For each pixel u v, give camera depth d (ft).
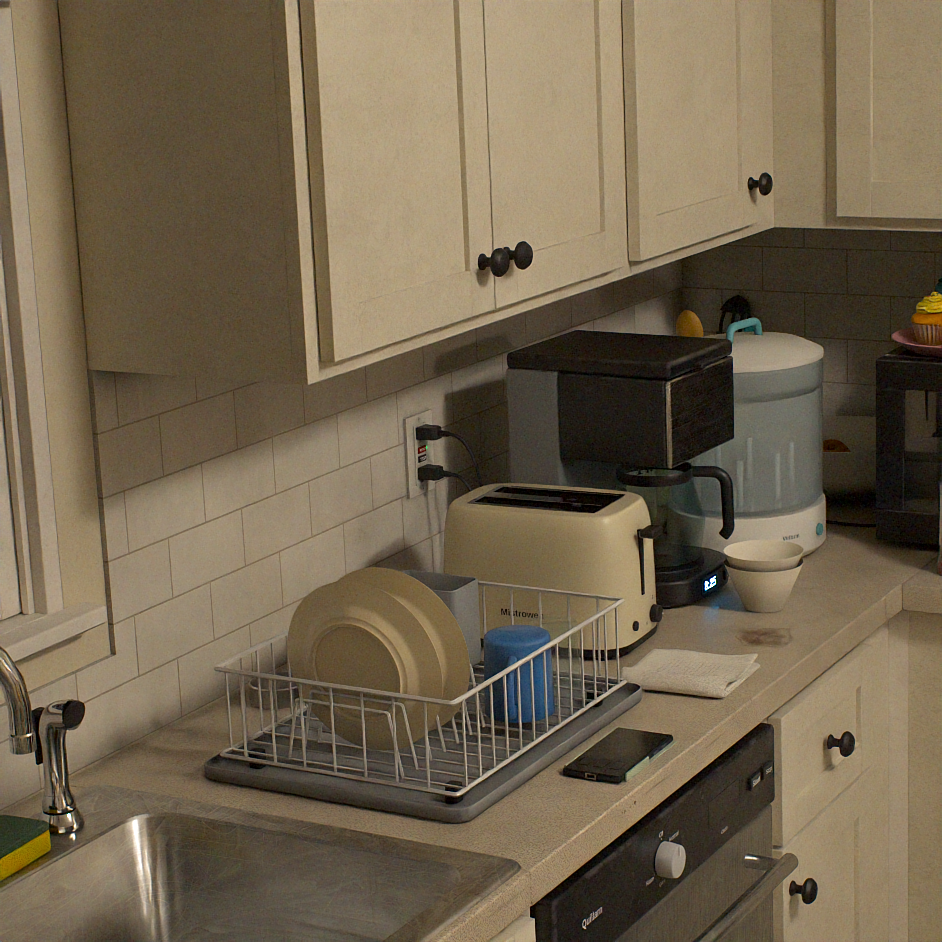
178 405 9.027
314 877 7.913
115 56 8.172
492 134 8.938
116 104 8.217
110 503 8.705
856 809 10.417
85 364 8.552
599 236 9.814
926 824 10.937
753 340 11.027
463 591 9.250
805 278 12.682
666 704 9.115
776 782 9.594
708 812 8.877
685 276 13.042
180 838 8.183
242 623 9.529
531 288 9.318
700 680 9.179
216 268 8.160
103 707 8.767
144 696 8.986
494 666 8.702
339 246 8.056
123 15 8.114
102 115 8.259
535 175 9.325
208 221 8.131
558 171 9.496
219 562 9.352
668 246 10.427
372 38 8.183
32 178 8.211
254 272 8.081
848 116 11.267
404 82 8.394
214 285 8.181
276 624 9.749
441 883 7.645
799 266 12.683
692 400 10.247
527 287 9.288
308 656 8.427
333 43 7.922
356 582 8.271
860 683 10.328
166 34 8.040
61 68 8.301
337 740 8.840
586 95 9.660
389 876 7.753
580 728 8.856
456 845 7.800
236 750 8.557
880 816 10.922
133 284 8.362
